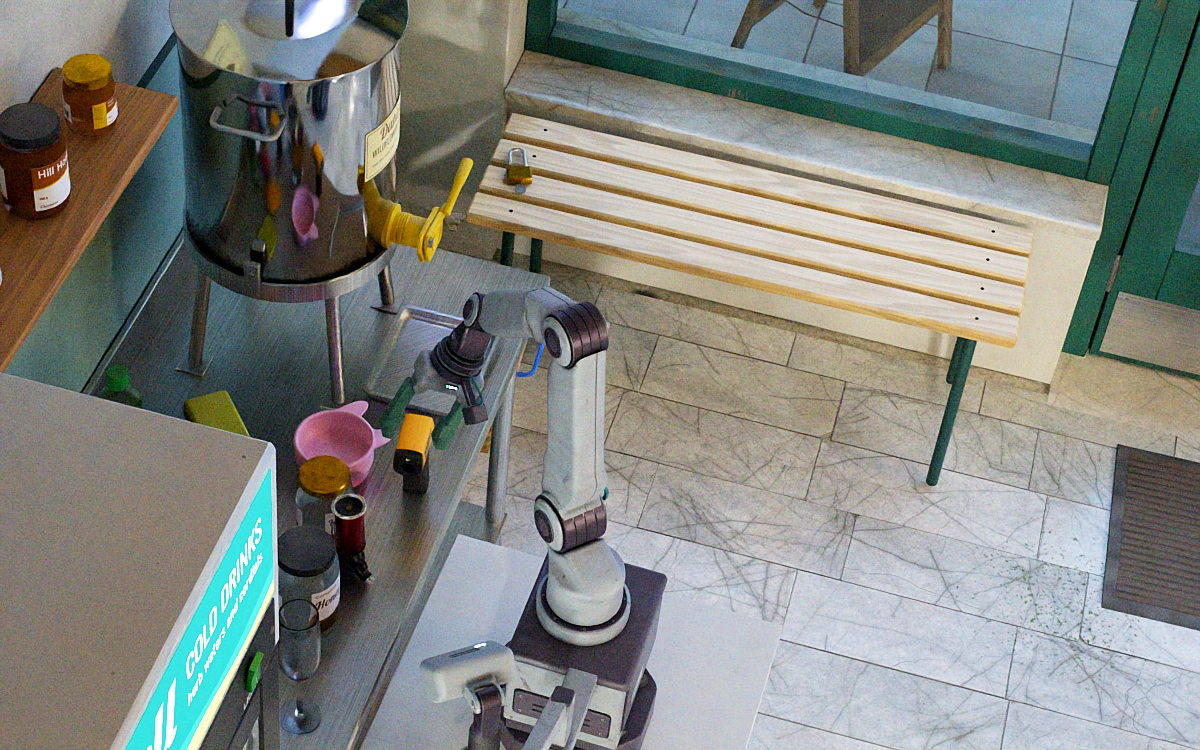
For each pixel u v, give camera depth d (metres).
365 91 3.098
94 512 1.935
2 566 1.885
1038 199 4.464
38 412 2.011
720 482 4.486
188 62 3.090
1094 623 4.311
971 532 4.449
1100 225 4.424
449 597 3.269
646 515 4.407
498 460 3.946
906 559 4.384
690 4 5.612
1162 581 4.389
